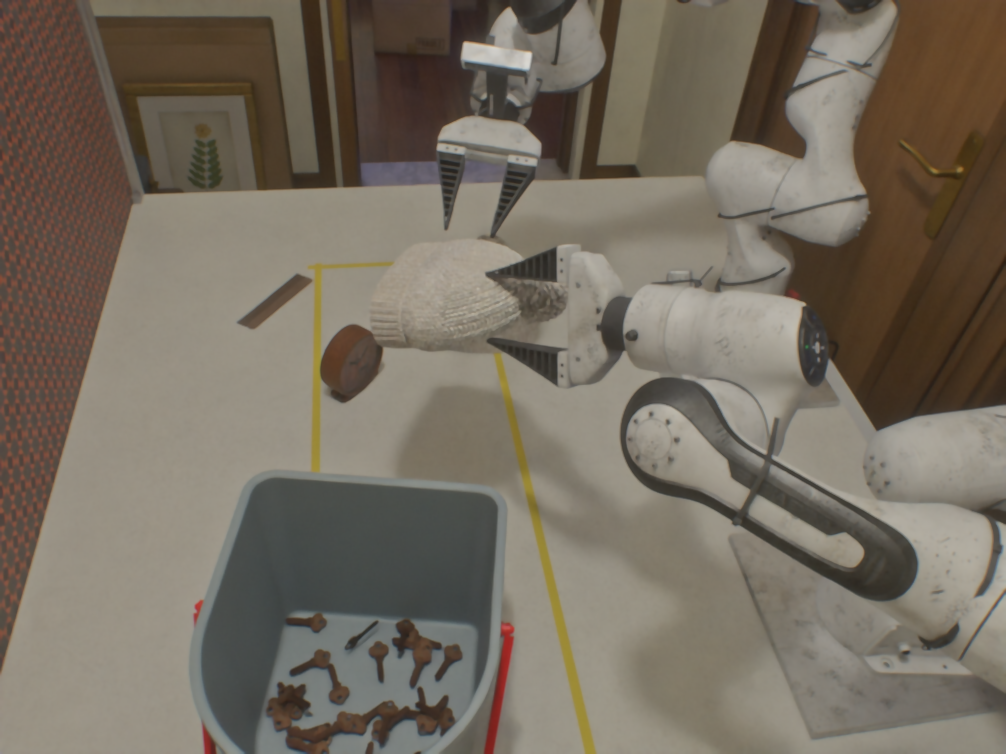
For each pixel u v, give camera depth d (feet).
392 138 11.381
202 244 5.513
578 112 10.275
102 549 3.812
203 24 8.659
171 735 3.238
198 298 5.117
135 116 8.780
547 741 3.311
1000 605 1.927
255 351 4.811
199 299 5.111
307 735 3.221
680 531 4.084
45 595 3.630
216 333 4.900
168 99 8.765
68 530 3.873
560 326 5.139
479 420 4.532
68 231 4.501
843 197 3.990
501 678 2.794
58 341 4.246
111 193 5.323
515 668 3.523
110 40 8.332
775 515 2.113
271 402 4.532
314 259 5.471
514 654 3.568
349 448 4.333
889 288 5.594
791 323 2.323
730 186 4.223
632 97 10.078
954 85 4.859
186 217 5.721
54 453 4.091
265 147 9.389
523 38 3.893
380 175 10.681
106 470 4.134
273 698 3.322
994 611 1.931
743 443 2.178
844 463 4.472
